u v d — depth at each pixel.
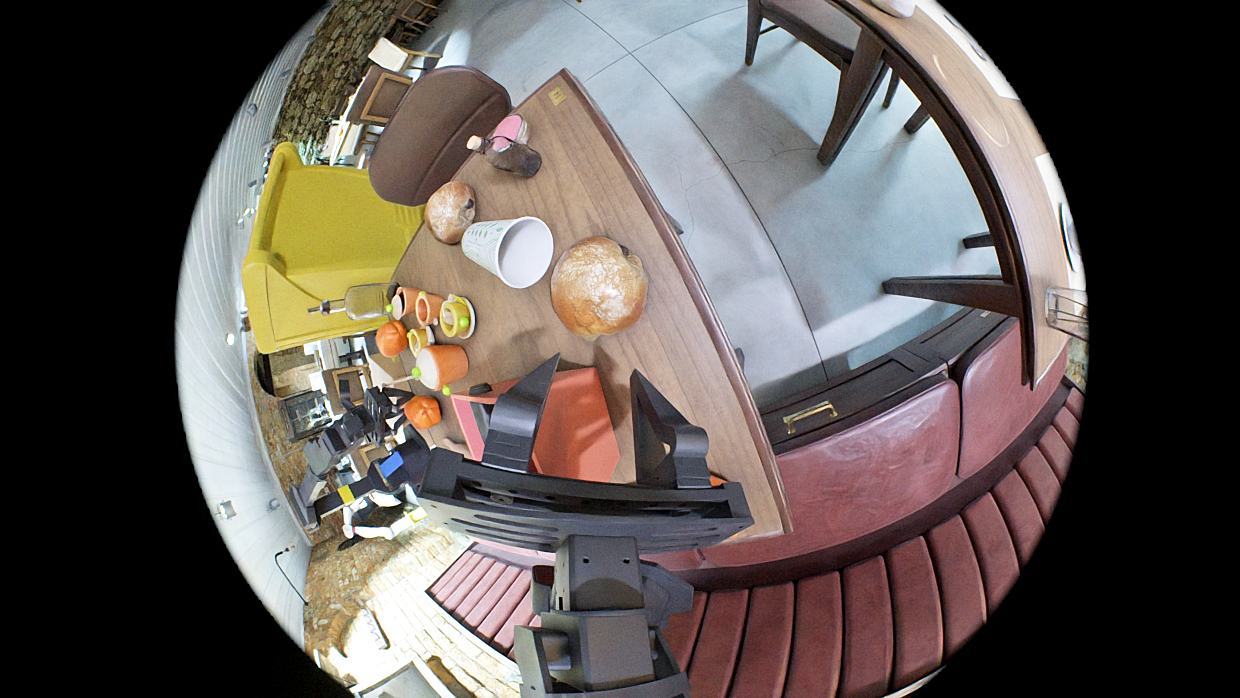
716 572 0.691
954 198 0.481
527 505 0.109
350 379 1.742
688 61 0.793
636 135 0.960
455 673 0.364
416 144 0.426
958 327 0.475
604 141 0.270
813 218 0.784
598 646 0.054
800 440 0.544
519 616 0.691
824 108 0.649
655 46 0.818
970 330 0.411
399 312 0.424
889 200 0.640
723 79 0.769
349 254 0.787
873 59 0.179
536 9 0.954
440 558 1.668
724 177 0.876
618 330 0.271
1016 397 0.205
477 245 0.282
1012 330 0.217
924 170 0.526
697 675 0.320
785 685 0.193
